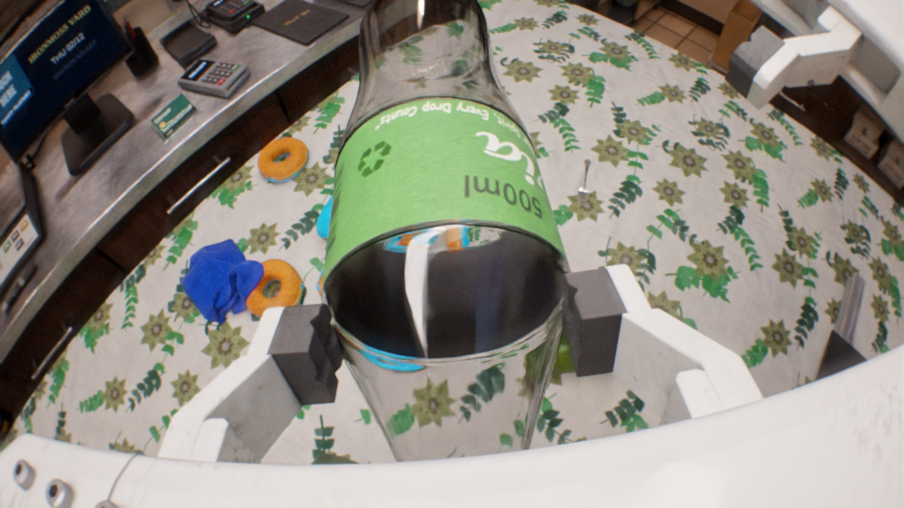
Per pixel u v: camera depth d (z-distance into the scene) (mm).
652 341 76
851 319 544
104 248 718
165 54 897
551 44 918
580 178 731
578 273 93
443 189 98
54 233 648
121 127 746
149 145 731
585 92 835
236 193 761
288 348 86
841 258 625
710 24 2161
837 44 90
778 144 758
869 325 558
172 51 874
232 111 776
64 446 56
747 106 812
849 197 688
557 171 740
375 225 96
